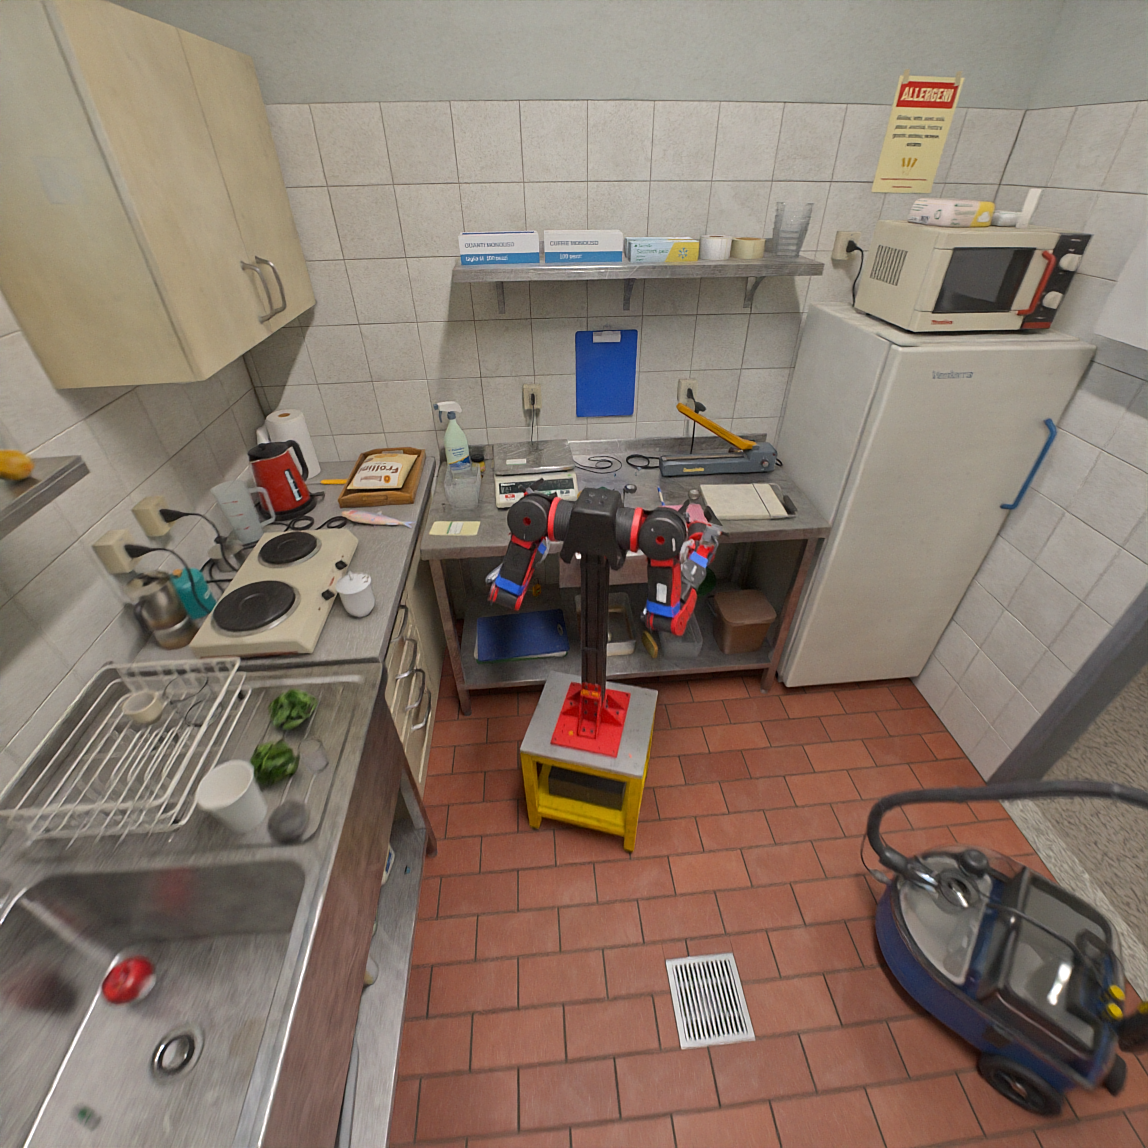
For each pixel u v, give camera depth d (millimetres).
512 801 1947
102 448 1245
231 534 1720
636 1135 1259
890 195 1758
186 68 1108
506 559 1294
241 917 1023
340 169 1593
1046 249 1394
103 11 878
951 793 1185
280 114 1502
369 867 1099
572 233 1601
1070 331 1562
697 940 1591
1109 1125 1246
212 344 1172
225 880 941
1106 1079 1267
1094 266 1477
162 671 1263
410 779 1516
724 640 2202
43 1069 865
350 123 1530
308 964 794
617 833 1737
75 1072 891
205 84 1177
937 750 2097
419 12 1402
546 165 1634
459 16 1414
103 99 877
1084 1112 1267
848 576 1905
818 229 1802
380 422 2077
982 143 1686
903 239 1492
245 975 1011
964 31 1513
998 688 1908
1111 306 1306
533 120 1564
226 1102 866
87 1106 857
